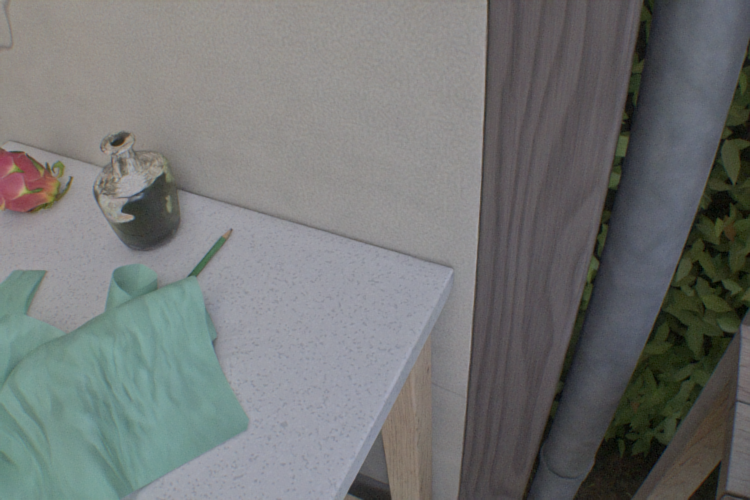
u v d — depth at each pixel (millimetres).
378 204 561
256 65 508
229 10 478
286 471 429
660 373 968
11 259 612
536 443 728
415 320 524
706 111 380
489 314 596
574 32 368
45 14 581
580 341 626
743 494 394
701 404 651
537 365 618
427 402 709
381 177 536
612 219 508
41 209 673
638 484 1228
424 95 457
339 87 487
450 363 687
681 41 356
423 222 552
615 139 413
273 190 614
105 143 533
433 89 449
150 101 604
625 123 794
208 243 609
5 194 621
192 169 652
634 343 568
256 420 461
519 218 497
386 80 462
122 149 526
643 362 897
